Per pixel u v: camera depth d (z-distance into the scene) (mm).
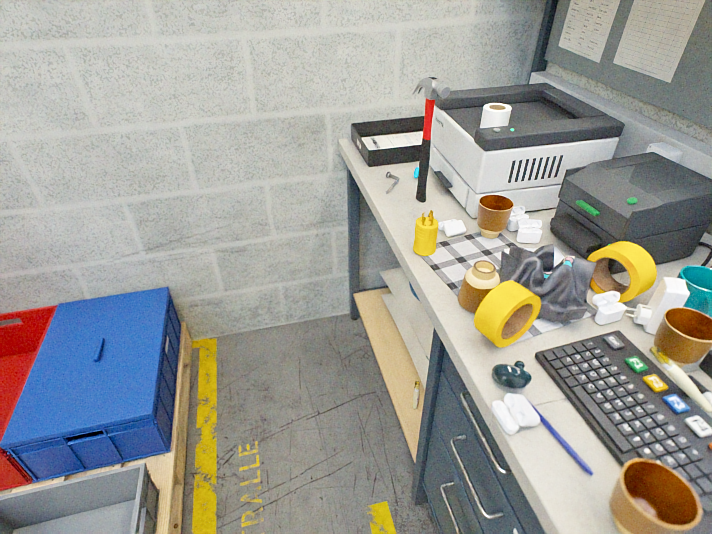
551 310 897
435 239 1040
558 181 1166
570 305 890
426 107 1116
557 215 1093
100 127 1448
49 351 1551
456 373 966
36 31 1268
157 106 1449
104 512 1338
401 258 1085
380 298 2023
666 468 563
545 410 731
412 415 1548
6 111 1365
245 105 1509
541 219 1184
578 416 722
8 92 1338
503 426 700
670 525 565
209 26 1352
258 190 1704
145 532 1231
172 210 1672
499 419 708
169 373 1643
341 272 2041
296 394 1835
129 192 1594
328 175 1735
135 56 1355
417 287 1000
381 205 1254
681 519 549
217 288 1932
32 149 1442
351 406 1786
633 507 531
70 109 1399
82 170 1514
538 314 881
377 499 1504
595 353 791
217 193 1673
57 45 1297
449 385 1026
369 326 1886
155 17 1309
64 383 1443
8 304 1748
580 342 820
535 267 913
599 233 980
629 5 1241
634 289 873
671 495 568
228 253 1840
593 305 924
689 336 799
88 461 1424
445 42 1541
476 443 920
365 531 1428
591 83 1439
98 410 1362
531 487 642
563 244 1094
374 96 1594
